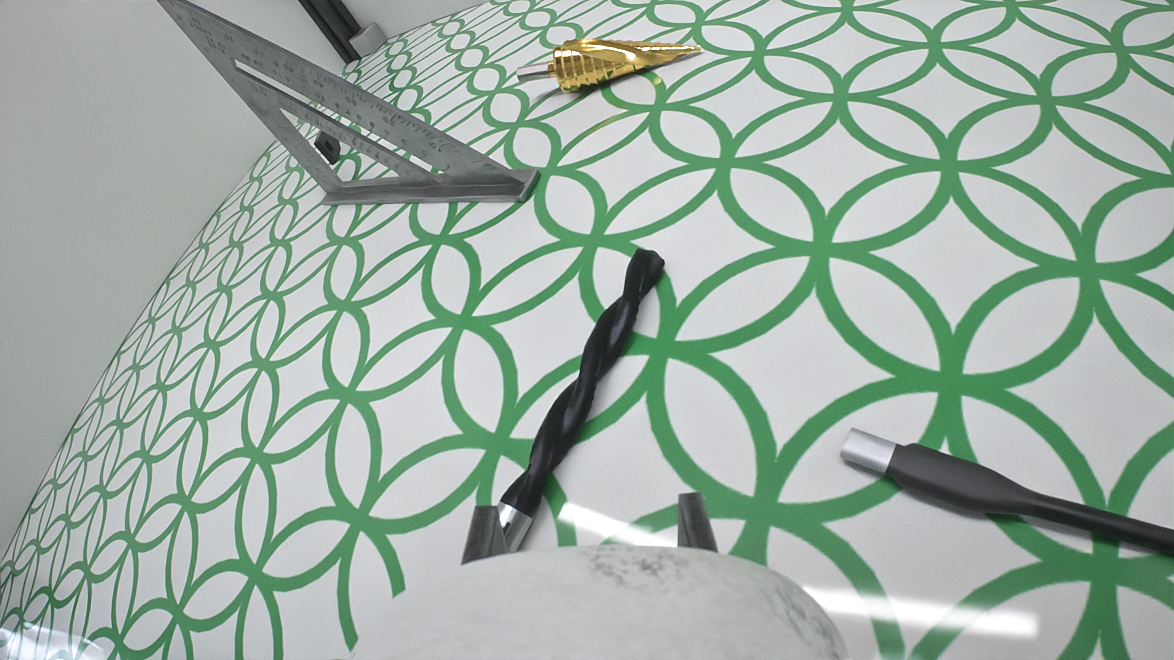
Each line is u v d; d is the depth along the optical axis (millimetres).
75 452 342
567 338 188
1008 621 86
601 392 169
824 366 142
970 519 103
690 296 176
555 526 149
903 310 140
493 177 253
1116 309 108
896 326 139
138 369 359
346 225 314
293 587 172
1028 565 90
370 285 261
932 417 120
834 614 105
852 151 182
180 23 240
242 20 472
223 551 198
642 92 262
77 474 317
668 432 152
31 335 343
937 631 93
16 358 332
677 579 61
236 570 189
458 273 235
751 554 122
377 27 556
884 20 221
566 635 52
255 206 428
